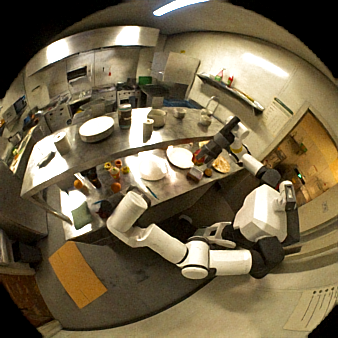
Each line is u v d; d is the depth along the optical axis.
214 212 1.905
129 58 1.433
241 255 0.300
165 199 0.814
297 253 0.439
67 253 1.008
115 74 1.684
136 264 1.259
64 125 1.613
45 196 1.219
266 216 0.350
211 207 1.939
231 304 0.618
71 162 0.323
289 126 0.729
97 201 0.673
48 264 0.781
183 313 0.779
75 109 1.814
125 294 1.013
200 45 0.896
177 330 0.526
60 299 0.576
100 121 0.416
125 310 0.883
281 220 0.340
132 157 0.924
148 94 1.870
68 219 0.558
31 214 0.713
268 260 0.245
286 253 0.546
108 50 0.955
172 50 1.360
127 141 0.433
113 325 0.671
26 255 0.452
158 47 1.388
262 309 0.361
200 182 0.965
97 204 0.671
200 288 1.182
